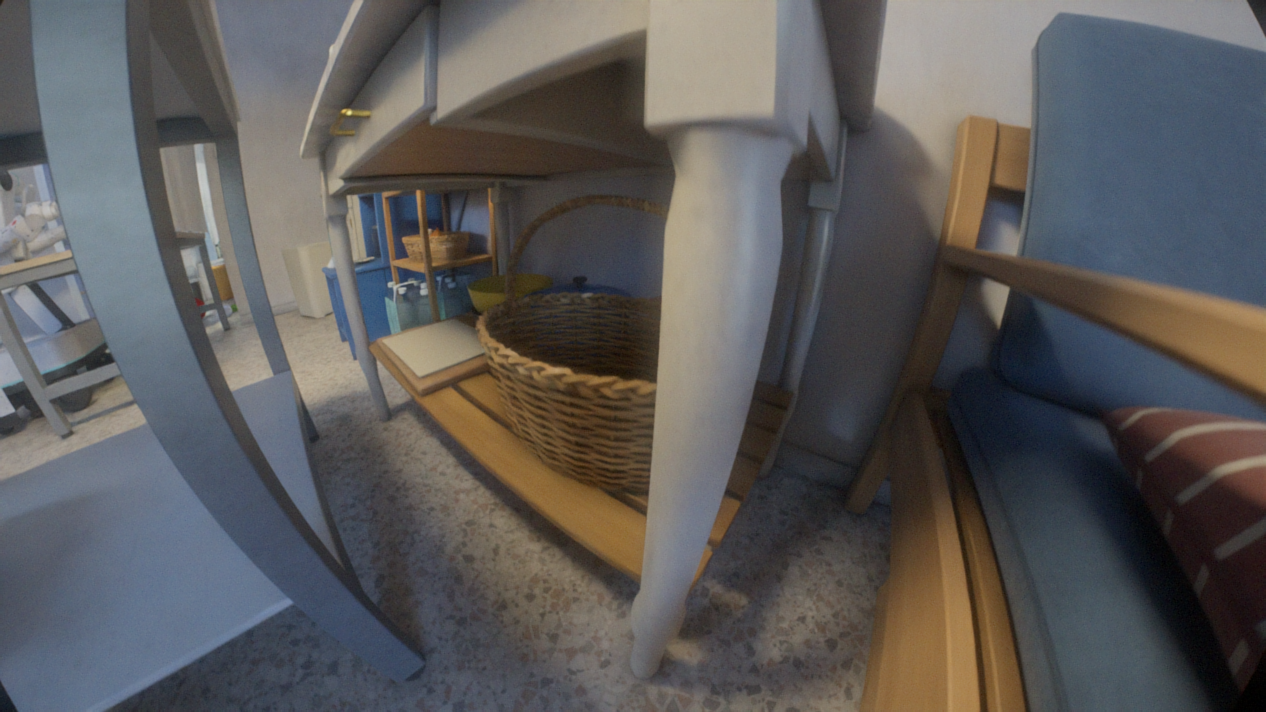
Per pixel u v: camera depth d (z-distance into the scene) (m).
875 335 0.563
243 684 0.213
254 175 1.471
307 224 1.890
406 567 0.477
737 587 0.485
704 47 0.088
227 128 0.370
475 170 0.631
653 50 0.098
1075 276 0.111
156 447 0.325
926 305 0.454
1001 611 0.157
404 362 0.660
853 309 0.578
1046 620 0.102
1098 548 0.101
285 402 0.529
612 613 0.448
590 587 0.491
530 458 0.449
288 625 0.317
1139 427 0.111
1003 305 0.394
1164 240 0.131
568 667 0.363
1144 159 0.129
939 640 0.145
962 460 0.343
